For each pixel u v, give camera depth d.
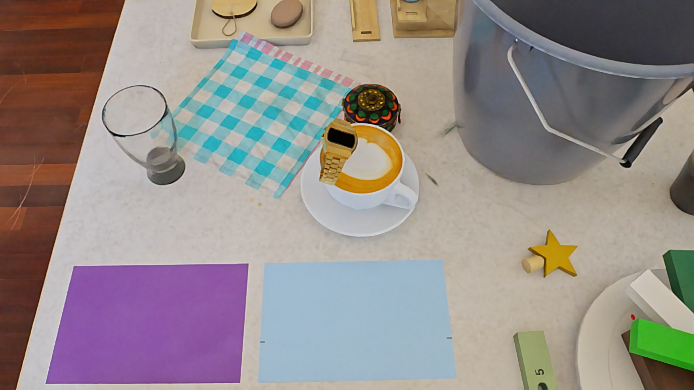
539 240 0.640
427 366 0.564
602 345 0.545
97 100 0.755
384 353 0.571
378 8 0.852
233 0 0.847
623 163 0.583
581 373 0.530
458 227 0.649
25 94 1.886
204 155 0.703
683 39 0.575
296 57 0.795
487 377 0.558
